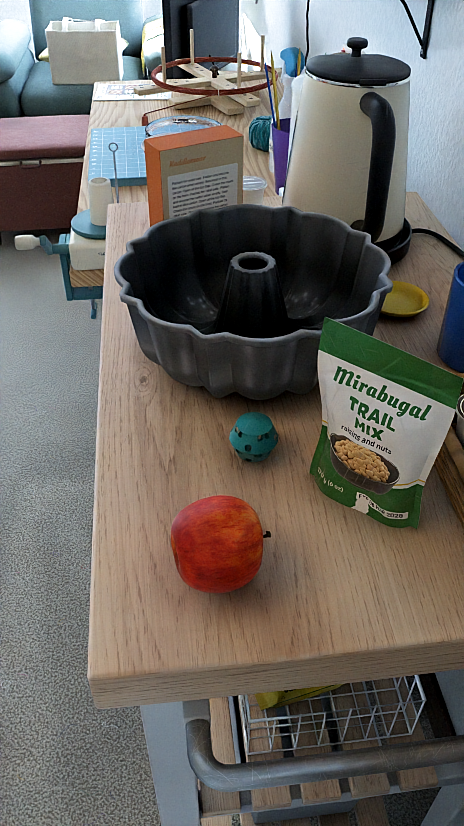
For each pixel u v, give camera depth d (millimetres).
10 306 2421
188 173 779
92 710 1328
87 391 2067
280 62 2352
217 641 470
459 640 473
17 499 1741
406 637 473
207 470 593
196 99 1604
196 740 489
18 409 2003
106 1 3201
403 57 1234
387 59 776
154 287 738
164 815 755
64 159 2549
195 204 806
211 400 663
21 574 1568
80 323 2342
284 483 582
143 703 477
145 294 715
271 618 484
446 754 483
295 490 576
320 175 800
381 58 776
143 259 716
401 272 852
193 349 606
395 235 857
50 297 2467
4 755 1259
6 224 2685
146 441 620
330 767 475
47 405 2017
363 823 1012
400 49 1245
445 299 805
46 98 2834
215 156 783
